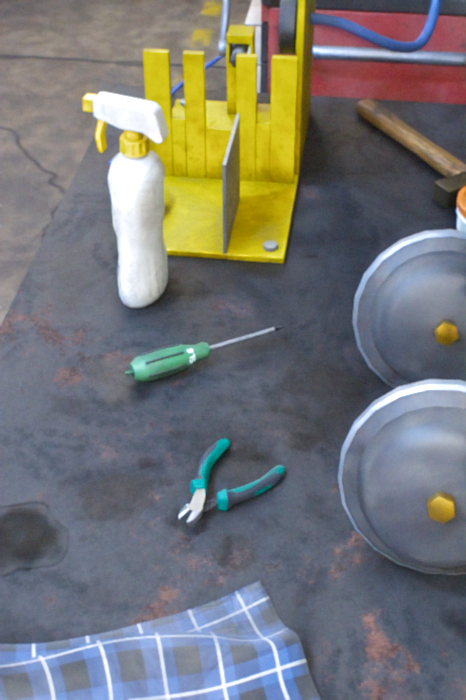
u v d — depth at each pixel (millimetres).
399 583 1031
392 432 970
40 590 1026
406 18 1893
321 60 1961
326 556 1056
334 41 1936
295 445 1176
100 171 1634
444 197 1540
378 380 1259
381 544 1032
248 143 1551
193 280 1415
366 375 1266
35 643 980
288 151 1551
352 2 1888
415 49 1663
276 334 1326
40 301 1381
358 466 1008
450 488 956
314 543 1069
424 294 1145
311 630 990
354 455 1008
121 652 943
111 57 4046
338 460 1158
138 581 1034
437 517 953
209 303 1376
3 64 4003
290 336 1323
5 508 1107
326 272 1427
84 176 1622
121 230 1293
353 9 1897
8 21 4312
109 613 1005
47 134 3583
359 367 1277
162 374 1250
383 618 1000
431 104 1799
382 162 1651
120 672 941
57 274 1426
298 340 1317
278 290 1397
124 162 1266
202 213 1522
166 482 1134
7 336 1325
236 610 1005
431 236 1165
